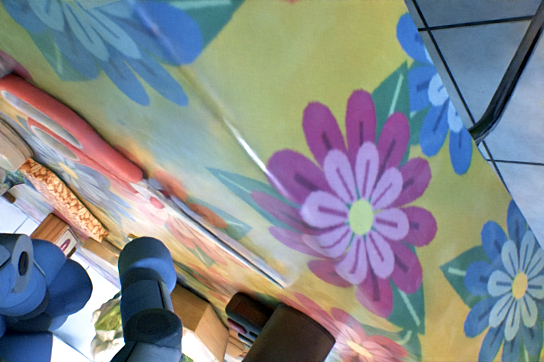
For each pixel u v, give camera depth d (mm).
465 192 352
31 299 221
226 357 736
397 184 312
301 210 271
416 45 306
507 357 407
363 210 296
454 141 341
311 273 333
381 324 335
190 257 488
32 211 871
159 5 212
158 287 242
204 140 265
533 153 1317
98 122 335
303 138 263
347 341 412
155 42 217
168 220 428
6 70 356
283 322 417
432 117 325
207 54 227
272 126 251
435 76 321
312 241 289
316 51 261
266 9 242
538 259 414
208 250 431
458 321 362
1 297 188
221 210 334
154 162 335
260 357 406
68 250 795
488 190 365
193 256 478
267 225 309
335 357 477
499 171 1439
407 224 321
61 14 244
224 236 376
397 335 335
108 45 242
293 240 304
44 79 328
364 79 283
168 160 317
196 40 223
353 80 278
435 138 329
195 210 365
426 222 332
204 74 227
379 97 292
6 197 841
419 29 1213
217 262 446
